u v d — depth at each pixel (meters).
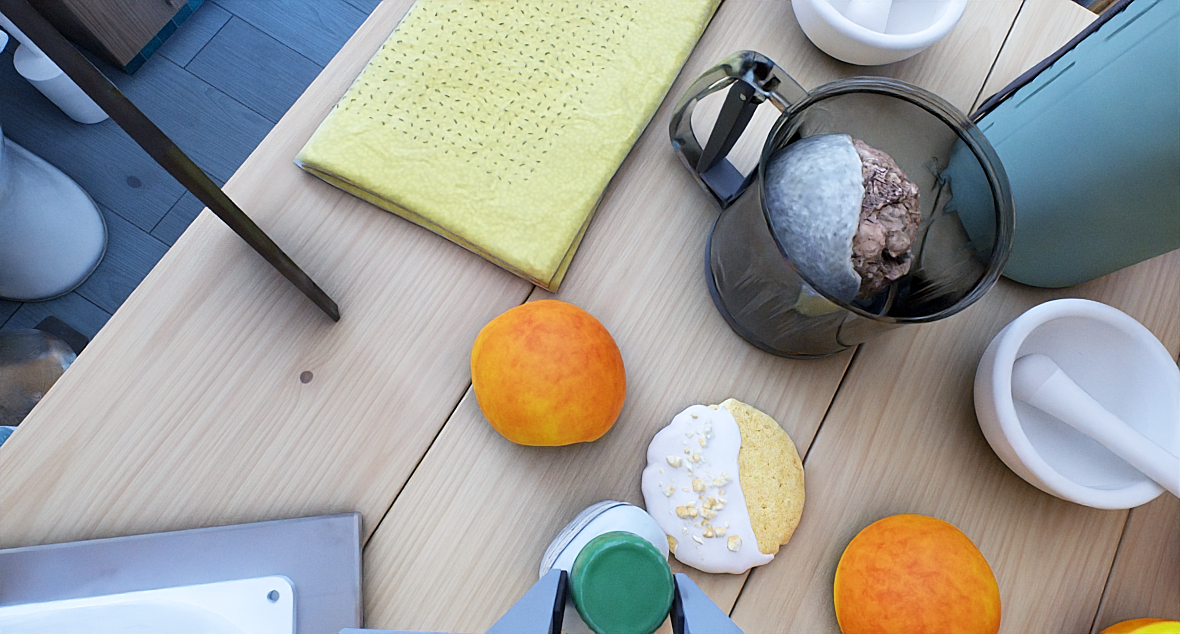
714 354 0.350
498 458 0.325
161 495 0.305
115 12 1.184
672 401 0.341
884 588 0.293
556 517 0.320
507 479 0.322
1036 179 0.315
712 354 0.349
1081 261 0.332
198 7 1.359
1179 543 0.350
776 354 0.348
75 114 1.241
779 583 0.324
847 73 0.403
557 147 0.358
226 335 0.326
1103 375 0.347
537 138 0.360
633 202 0.367
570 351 0.296
